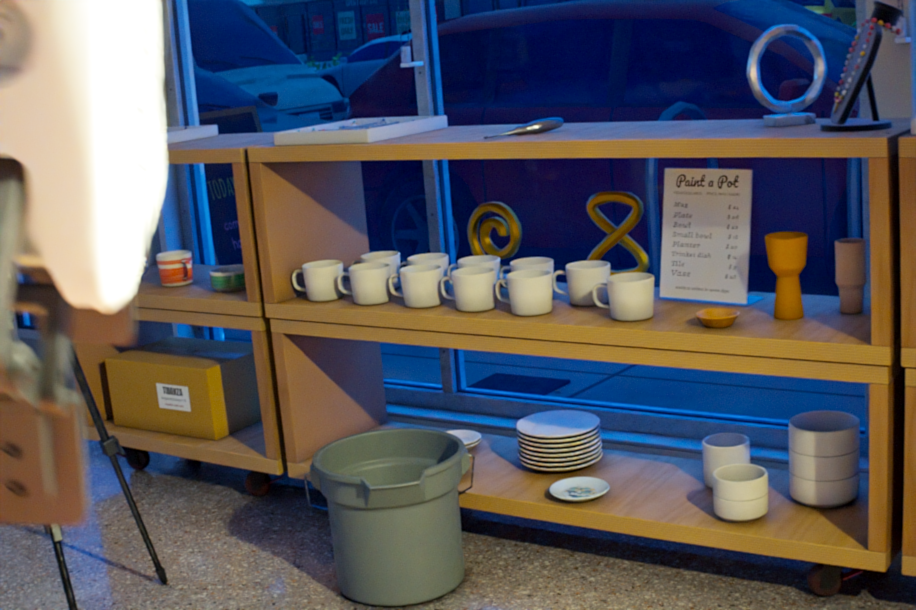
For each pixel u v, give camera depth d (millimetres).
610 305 2638
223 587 2787
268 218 3039
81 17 274
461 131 2958
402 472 2850
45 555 3025
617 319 2624
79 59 277
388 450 2851
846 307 2525
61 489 326
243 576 2840
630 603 2563
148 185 328
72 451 321
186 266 3403
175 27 3842
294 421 3143
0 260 270
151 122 346
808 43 2508
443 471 2606
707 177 2705
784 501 2660
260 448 3302
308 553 2949
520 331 2698
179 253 3468
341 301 3043
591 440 2970
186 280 3409
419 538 2604
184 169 3919
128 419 3560
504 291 3010
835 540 2437
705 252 2715
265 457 3227
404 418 3546
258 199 3031
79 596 2776
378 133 2881
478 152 2659
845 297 2522
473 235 3112
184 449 3385
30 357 286
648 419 3201
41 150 283
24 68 281
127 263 315
